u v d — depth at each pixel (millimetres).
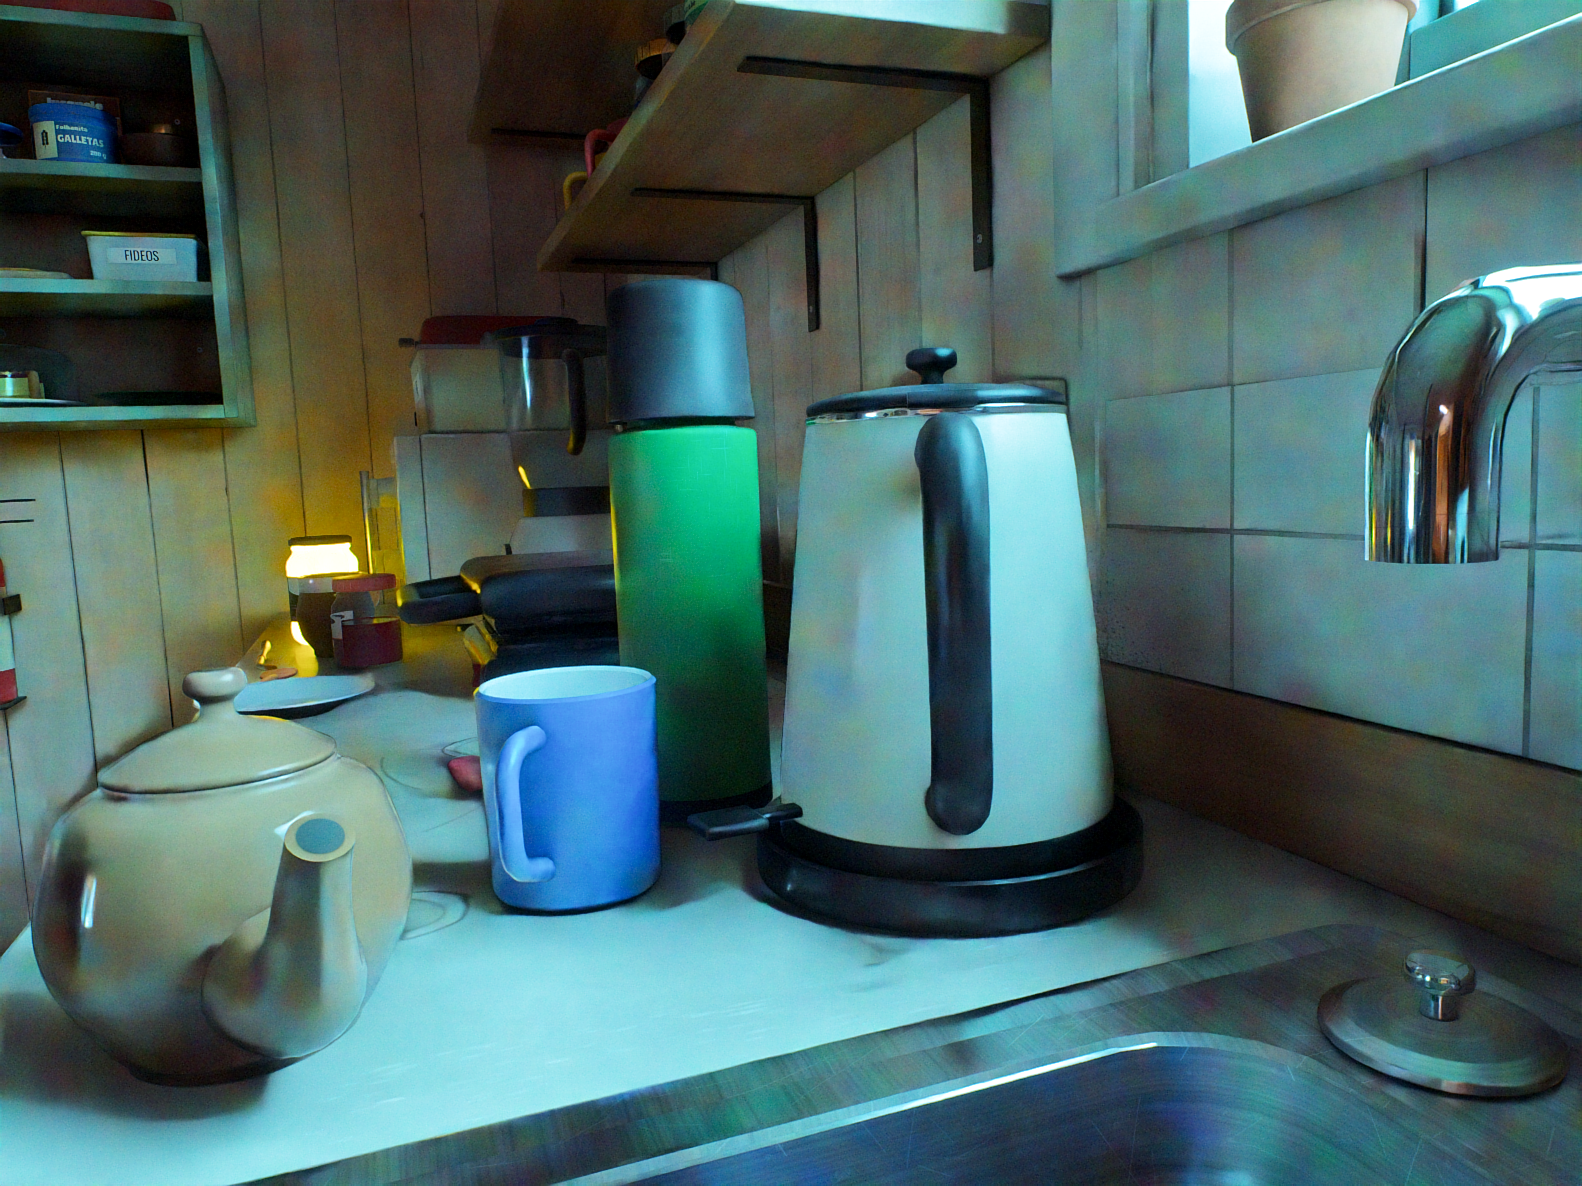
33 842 1683
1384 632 460
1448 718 435
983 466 385
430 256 1811
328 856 295
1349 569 474
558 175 1873
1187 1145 353
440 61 1791
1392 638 456
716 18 619
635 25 1342
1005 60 690
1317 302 491
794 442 1114
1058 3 627
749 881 508
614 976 417
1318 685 495
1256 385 516
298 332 1751
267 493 1756
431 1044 371
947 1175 330
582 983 412
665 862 538
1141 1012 368
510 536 1414
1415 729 449
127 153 1481
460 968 429
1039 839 451
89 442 1663
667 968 422
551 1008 393
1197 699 566
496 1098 337
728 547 578
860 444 458
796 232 1065
